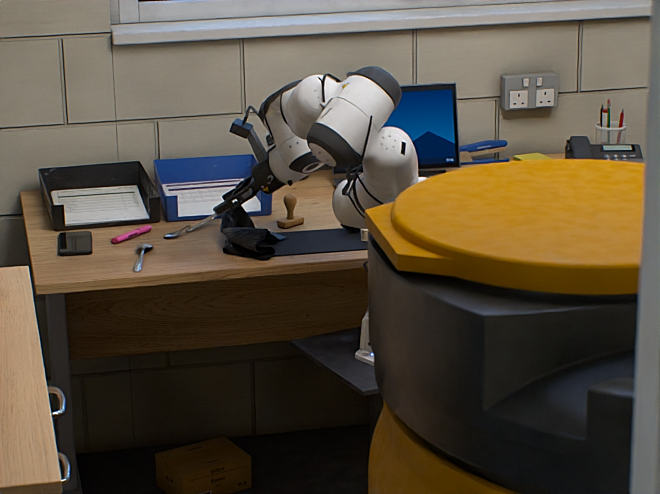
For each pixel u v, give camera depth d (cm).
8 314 305.9
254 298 433.6
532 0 453.6
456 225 217.9
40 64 421.1
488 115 450.3
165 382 454.0
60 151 428.9
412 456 222.4
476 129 450.8
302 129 341.4
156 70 427.8
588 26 448.6
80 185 427.4
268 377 459.9
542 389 201.6
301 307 437.1
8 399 268.2
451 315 203.9
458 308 202.6
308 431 466.9
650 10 448.3
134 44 424.6
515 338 201.1
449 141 433.1
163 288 427.6
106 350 429.5
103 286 362.3
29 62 420.4
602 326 202.8
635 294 204.1
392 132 332.4
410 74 442.2
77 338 426.9
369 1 444.3
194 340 433.7
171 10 434.0
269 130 367.9
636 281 202.6
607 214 221.5
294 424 465.8
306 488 433.0
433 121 432.2
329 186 428.4
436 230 215.9
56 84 423.5
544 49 448.0
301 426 466.5
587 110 455.9
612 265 202.0
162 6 433.2
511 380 202.7
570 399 199.1
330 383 464.4
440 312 205.6
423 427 215.1
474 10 443.9
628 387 193.1
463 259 208.3
